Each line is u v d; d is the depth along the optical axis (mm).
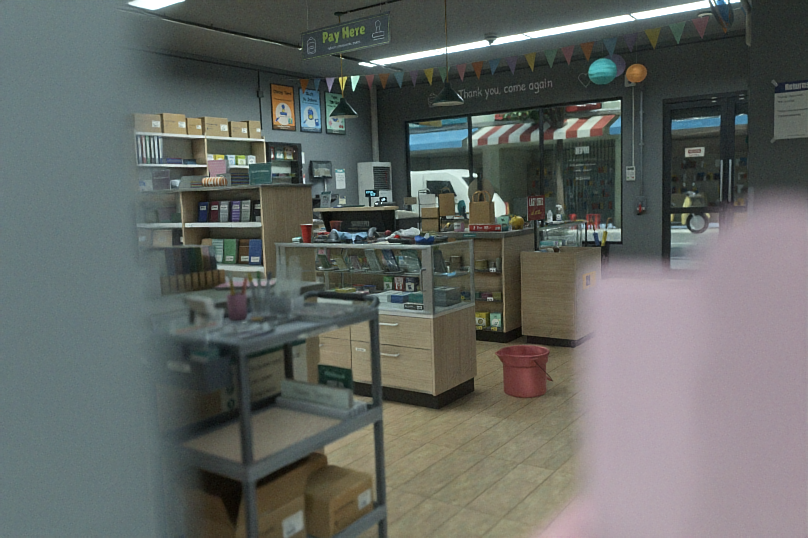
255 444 1939
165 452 200
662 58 8503
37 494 170
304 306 2328
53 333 172
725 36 8070
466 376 4102
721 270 309
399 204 11070
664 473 334
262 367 2428
